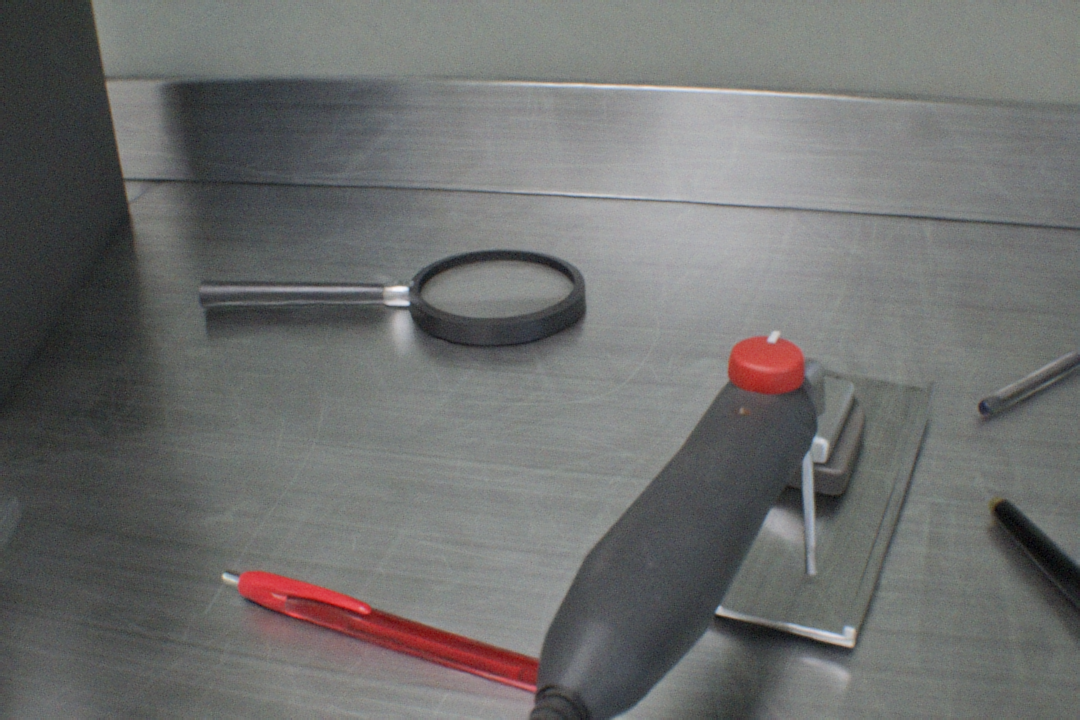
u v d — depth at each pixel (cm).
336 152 70.8
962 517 40.0
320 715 33.0
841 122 62.7
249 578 37.2
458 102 67.5
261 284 56.3
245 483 43.8
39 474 44.6
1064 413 45.7
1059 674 32.9
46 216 56.1
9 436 47.2
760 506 28.5
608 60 66.6
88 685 34.1
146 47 72.9
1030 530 37.6
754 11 63.2
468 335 52.5
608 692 21.9
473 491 42.9
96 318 57.0
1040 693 32.3
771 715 32.4
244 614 37.1
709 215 65.5
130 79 71.9
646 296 56.6
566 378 49.9
